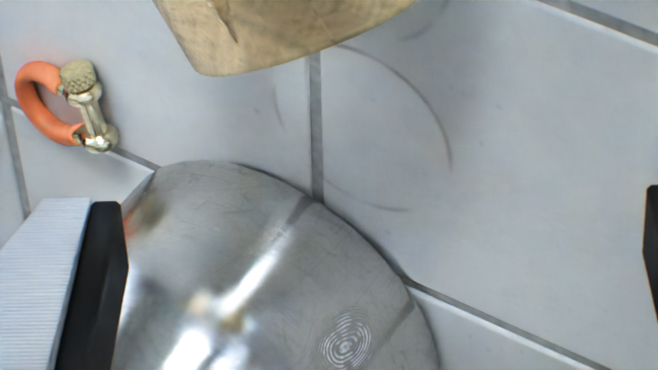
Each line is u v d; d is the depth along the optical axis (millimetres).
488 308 403
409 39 360
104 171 456
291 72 388
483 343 412
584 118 346
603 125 345
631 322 378
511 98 354
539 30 338
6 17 436
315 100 391
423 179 386
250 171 413
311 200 407
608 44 330
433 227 395
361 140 389
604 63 334
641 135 341
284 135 404
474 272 397
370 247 407
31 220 113
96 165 456
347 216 410
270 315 388
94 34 420
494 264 391
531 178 366
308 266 397
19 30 436
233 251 395
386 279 406
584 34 332
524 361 408
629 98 336
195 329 383
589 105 343
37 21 429
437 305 413
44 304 104
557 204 367
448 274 403
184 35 327
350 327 397
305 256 398
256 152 414
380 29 363
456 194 383
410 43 361
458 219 388
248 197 407
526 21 338
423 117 373
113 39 417
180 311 385
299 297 393
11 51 444
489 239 387
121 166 450
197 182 414
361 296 401
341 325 396
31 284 106
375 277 405
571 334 392
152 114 427
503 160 368
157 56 411
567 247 374
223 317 385
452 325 415
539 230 376
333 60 377
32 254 109
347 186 403
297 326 390
